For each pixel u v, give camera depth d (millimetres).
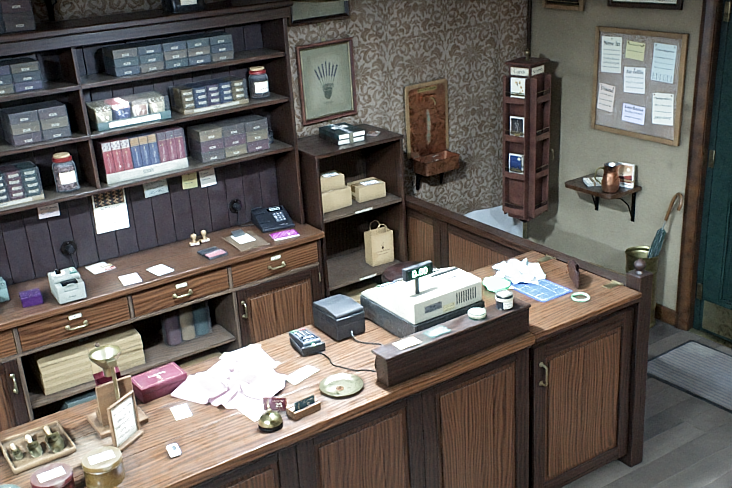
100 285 4421
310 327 3797
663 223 5416
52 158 4302
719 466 4243
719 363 5087
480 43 5739
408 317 3558
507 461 3792
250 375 3350
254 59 4613
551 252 4386
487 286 4005
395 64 5423
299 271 4933
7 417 4255
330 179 5079
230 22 4460
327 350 3597
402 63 5444
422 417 3439
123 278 4479
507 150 5764
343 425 3226
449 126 5789
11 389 4223
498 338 3547
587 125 5718
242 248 4750
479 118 5912
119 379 3138
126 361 4593
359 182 5276
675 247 5389
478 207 6132
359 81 5316
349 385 3327
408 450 3451
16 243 4455
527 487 3908
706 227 5221
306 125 5200
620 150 5547
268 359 3559
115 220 4696
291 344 3665
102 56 4428
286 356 3573
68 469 2821
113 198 4657
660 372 5031
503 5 5752
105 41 4154
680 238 5342
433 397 3439
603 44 5435
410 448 3447
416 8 5395
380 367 3305
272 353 3604
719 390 4830
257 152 4807
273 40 4769
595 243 5920
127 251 4783
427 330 3423
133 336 4570
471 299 3669
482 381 3570
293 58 5034
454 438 3572
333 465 3257
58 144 4192
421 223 5230
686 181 5176
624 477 4201
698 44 4922
